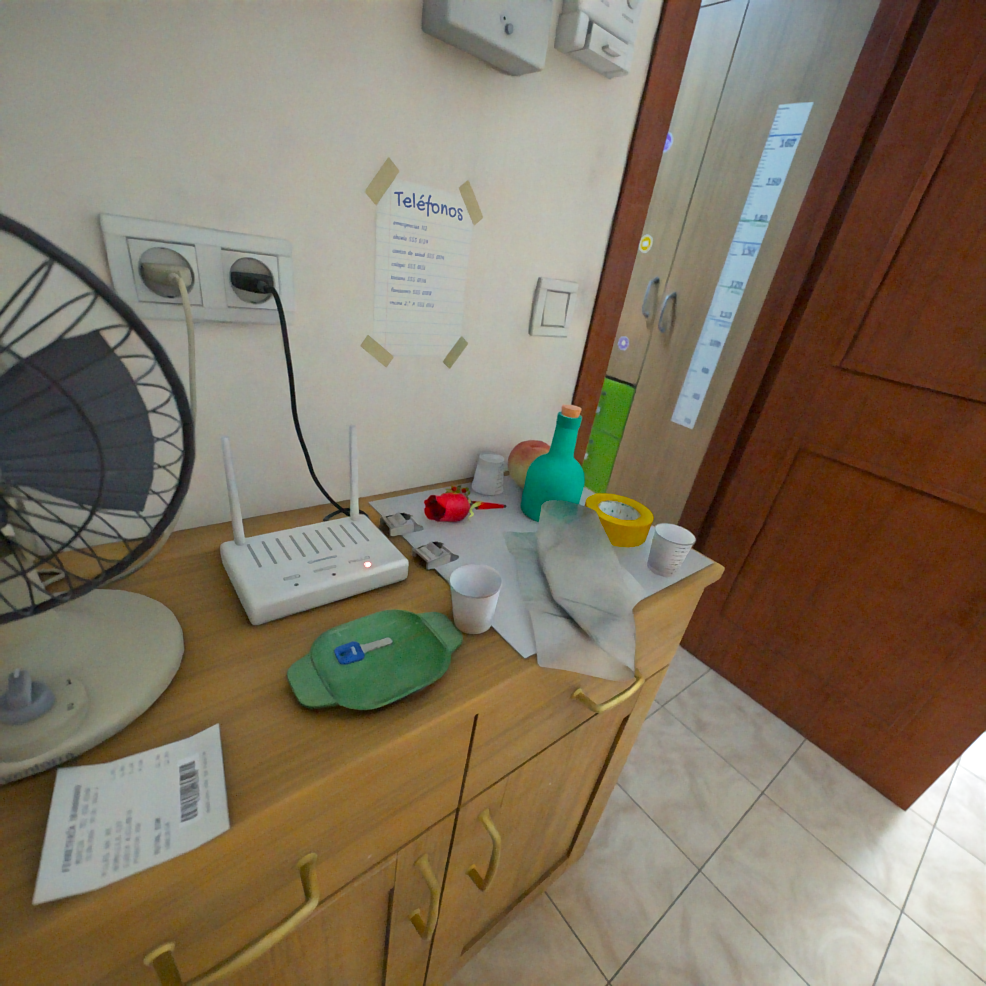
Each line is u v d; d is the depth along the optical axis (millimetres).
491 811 577
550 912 1001
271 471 587
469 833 566
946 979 1005
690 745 1418
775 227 1518
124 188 398
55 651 334
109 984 304
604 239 743
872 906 1108
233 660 403
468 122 540
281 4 405
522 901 892
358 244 529
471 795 518
